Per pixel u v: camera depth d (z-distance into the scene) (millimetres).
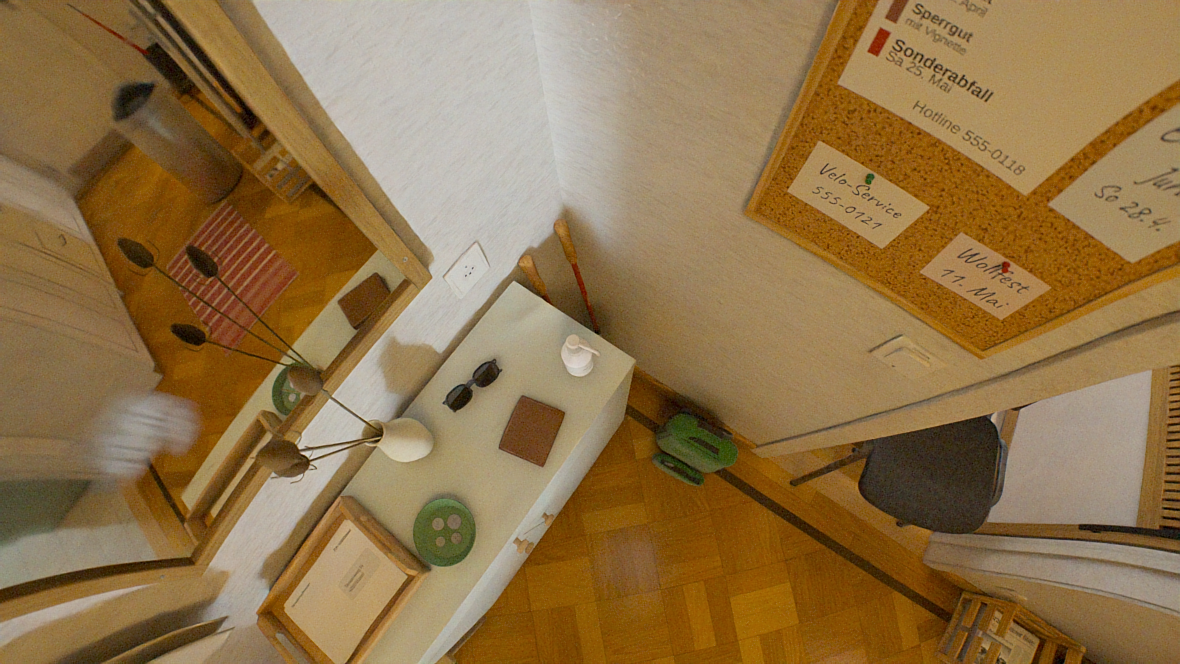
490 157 616
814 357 791
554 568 1479
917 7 249
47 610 301
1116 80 193
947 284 441
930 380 615
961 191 346
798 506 1531
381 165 455
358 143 412
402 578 660
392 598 649
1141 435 859
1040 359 429
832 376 805
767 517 1522
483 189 647
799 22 329
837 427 959
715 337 998
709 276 792
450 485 727
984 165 310
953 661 1181
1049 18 194
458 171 574
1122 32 177
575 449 779
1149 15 167
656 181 654
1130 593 658
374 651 623
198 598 503
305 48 303
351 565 666
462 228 658
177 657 409
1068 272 318
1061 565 844
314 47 309
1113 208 247
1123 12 171
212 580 521
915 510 1105
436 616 647
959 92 278
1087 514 908
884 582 1410
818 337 728
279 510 610
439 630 639
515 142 645
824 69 340
